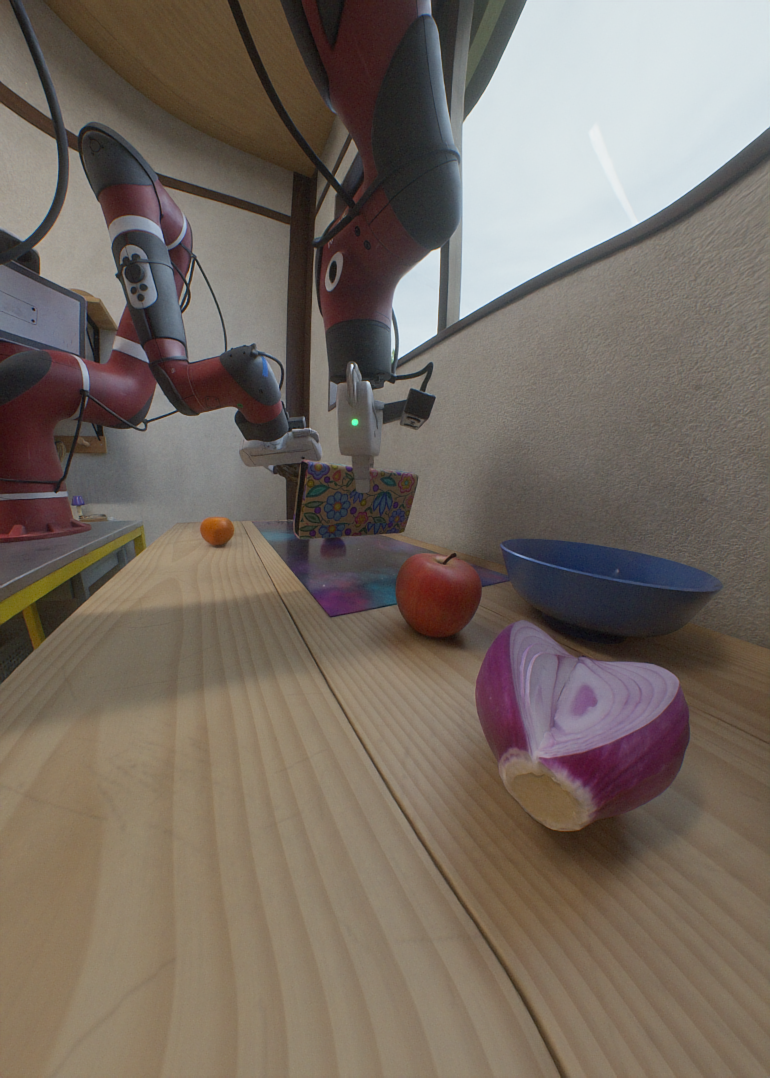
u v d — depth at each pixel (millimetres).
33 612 655
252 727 119
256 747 109
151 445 1111
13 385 376
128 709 121
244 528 701
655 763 57
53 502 496
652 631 159
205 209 953
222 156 910
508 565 234
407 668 168
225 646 181
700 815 74
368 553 467
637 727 60
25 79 664
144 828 74
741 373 180
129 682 139
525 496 400
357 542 561
